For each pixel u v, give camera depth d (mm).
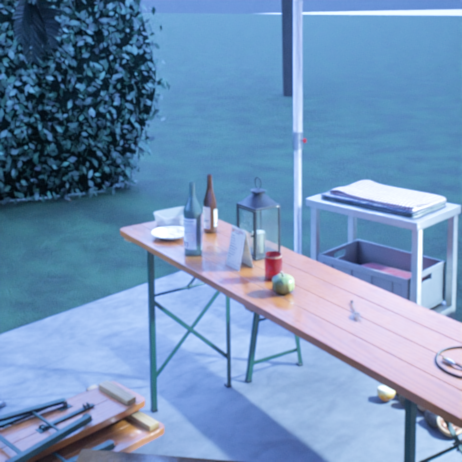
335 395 3961
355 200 4469
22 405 3939
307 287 3121
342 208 4457
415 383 2350
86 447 3227
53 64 7344
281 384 4084
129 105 7711
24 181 7600
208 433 3650
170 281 5566
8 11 7149
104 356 4446
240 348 4504
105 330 4787
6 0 7097
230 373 4060
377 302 2957
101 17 7762
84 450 2681
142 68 7728
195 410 3852
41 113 7642
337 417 3759
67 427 3175
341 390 4009
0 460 3024
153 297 3770
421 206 4280
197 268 3364
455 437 2499
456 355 2521
